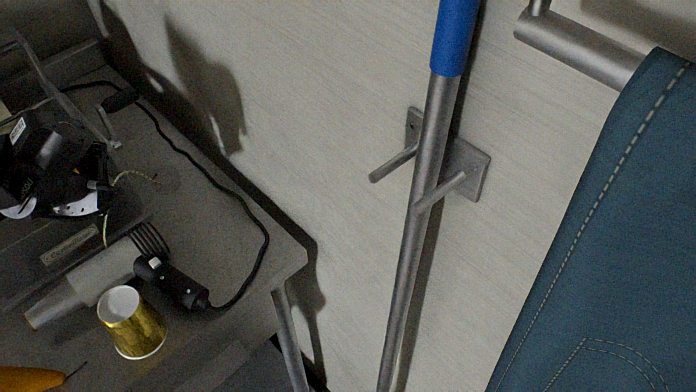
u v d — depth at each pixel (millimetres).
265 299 869
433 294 668
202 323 786
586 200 262
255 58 670
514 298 536
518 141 409
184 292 764
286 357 1178
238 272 839
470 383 739
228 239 878
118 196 662
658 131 215
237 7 629
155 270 783
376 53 480
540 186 419
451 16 351
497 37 368
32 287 815
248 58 685
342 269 867
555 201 415
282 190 869
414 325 772
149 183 956
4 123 859
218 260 853
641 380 331
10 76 1059
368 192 645
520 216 457
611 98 328
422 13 409
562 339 338
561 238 294
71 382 734
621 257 265
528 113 386
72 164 591
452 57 373
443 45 369
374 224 682
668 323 288
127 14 961
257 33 628
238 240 876
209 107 909
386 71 484
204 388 830
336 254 848
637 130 221
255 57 668
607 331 317
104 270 774
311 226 862
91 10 1133
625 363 335
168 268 788
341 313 1008
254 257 855
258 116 769
